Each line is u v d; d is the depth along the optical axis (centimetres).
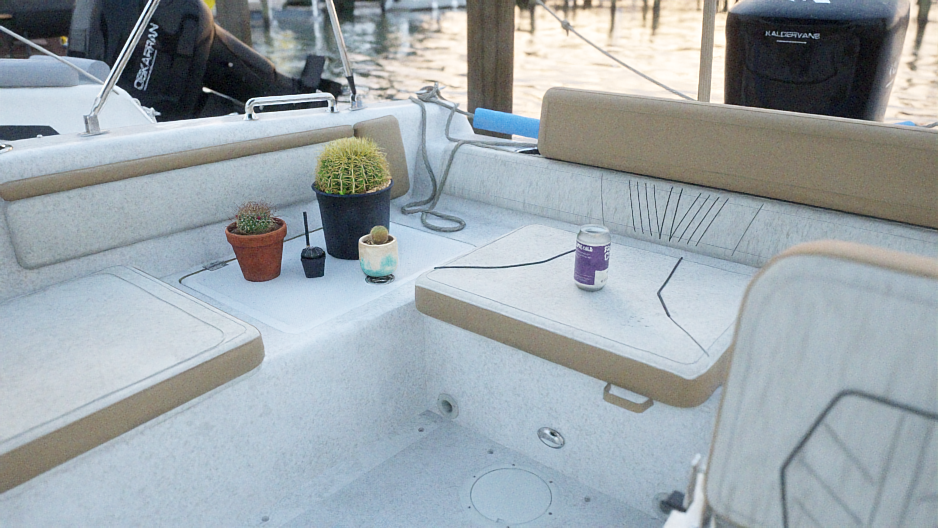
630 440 129.9
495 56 359.0
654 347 116.3
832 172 142.0
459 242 185.2
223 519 127.5
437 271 147.0
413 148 219.1
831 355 65.2
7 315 128.7
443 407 160.7
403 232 192.7
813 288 65.5
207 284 161.7
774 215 152.6
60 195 144.7
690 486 83.8
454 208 209.7
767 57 220.9
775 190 150.1
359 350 144.3
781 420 69.3
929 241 135.0
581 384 133.8
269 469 133.1
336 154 166.3
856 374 64.2
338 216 169.5
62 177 144.5
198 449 120.5
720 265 163.1
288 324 143.1
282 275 166.1
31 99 218.3
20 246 139.9
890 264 62.2
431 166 216.4
